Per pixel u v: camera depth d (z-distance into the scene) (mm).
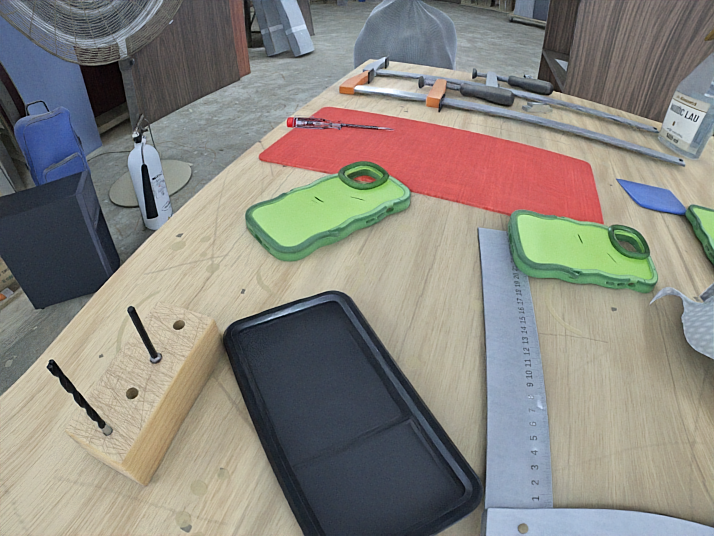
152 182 1439
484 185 439
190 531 171
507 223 390
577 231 360
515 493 187
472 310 302
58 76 1825
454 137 536
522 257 327
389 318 296
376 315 298
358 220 367
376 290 317
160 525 171
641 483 188
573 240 350
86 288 1234
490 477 196
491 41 5145
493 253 350
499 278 325
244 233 369
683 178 512
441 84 669
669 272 338
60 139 1599
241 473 202
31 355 1036
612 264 327
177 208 1686
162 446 201
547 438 213
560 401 239
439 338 282
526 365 257
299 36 3698
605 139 560
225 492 192
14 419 206
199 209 398
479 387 250
